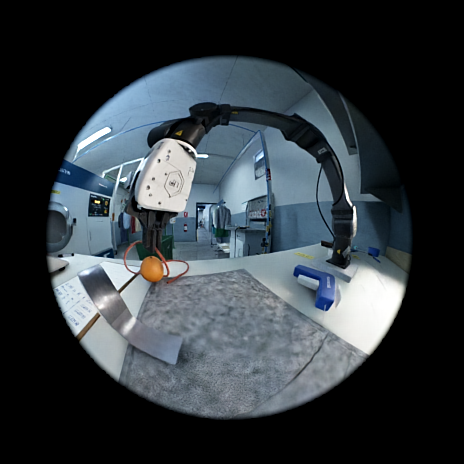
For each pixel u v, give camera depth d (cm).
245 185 222.5
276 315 8.7
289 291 13.6
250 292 14.3
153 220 11.0
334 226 17.4
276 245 138.5
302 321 6.4
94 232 53.3
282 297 12.4
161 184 8.8
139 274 15.1
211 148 189.6
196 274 20.2
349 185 29.2
